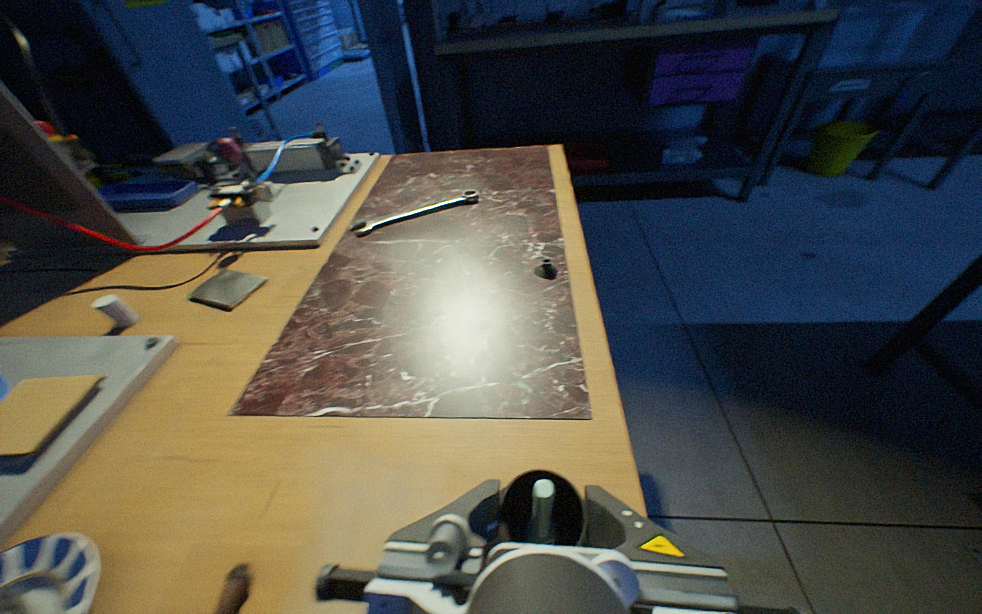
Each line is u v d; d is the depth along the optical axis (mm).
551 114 2585
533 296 423
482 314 408
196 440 323
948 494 1020
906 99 2401
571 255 476
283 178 710
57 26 2383
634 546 151
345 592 141
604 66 2368
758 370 1357
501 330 388
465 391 336
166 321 444
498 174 671
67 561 247
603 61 2349
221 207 530
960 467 1067
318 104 4784
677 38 1682
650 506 1058
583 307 404
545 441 297
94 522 279
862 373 1313
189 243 554
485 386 339
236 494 286
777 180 2371
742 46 1711
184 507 281
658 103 1897
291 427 325
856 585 896
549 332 381
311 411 334
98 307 416
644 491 1088
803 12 1576
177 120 2187
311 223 569
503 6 2051
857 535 969
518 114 2597
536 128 2656
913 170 2324
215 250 557
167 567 253
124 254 570
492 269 466
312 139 670
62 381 350
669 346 1470
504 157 726
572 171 2218
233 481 293
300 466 298
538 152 731
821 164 2323
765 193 2266
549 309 405
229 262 529
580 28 1729
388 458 297
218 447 316
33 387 347
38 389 345
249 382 364
